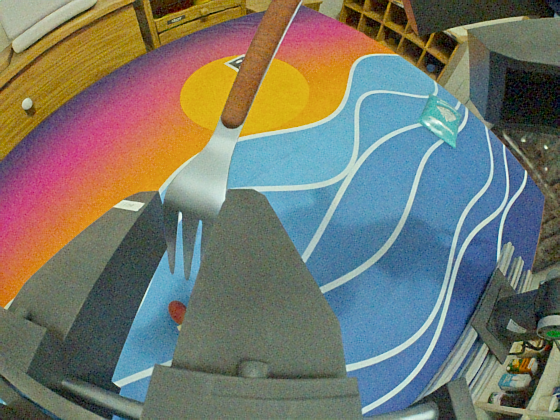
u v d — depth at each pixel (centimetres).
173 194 8.9
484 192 42.9
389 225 38.0
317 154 42.7
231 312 5.2
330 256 35.3
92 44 44.9
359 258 35.4
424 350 29.8
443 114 47.1
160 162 40.1
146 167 39.5
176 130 43.2
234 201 8.9
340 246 36.0
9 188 35.5
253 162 41.1
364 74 54.9
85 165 39.0
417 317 32.0
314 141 43.8
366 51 60.8
